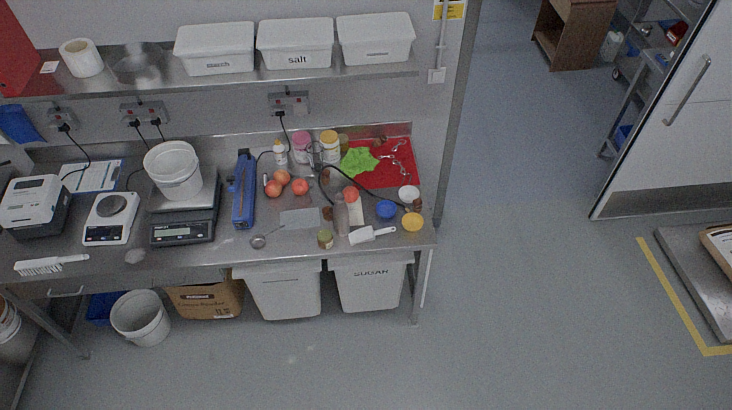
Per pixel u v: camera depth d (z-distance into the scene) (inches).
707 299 109.95
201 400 100.24
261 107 92.35
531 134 152.01
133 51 79.24
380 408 98.75
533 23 194.98
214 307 106.40
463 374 103.07
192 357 106.24
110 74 76.61
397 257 90.30
